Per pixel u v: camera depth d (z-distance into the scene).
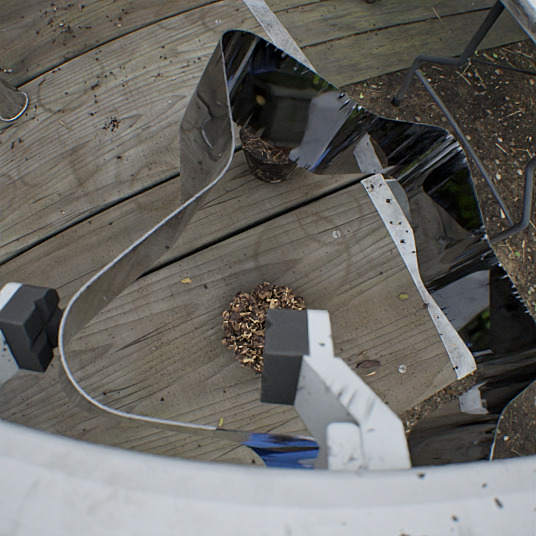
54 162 0.378
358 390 0.070
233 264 0.361
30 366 0.088
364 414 0.065
